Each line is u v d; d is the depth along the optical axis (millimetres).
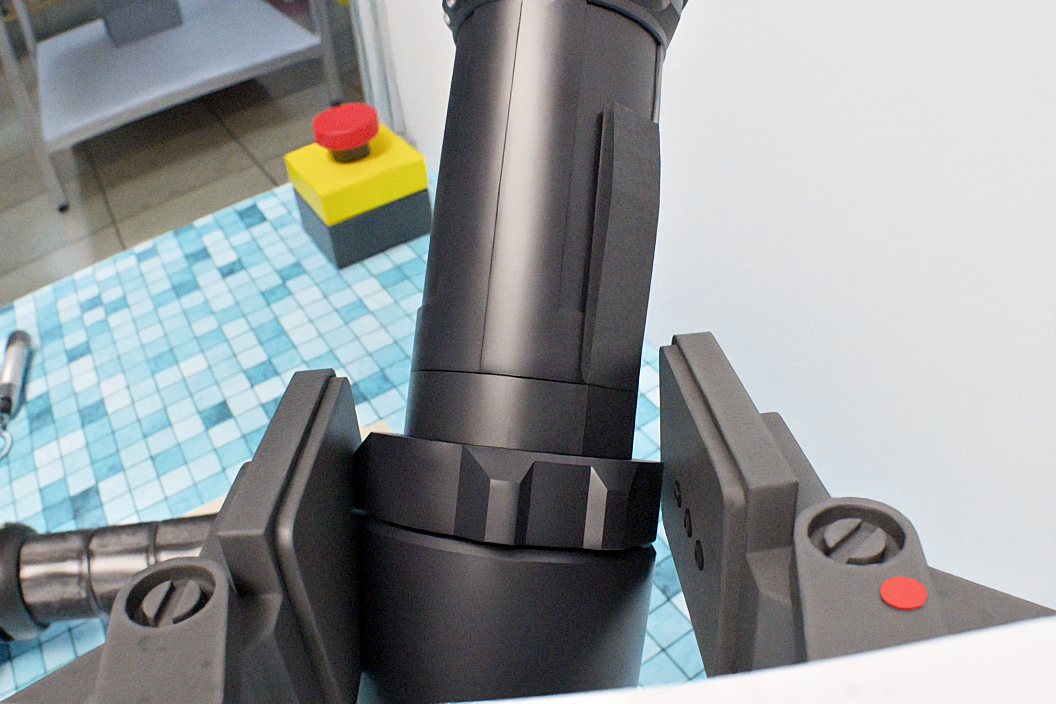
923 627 59
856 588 64
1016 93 191
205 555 85
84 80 2312
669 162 341
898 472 294
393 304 456
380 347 429
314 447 92
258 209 551
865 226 262
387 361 420
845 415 309
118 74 2301
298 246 510
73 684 66
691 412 92
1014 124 196
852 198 262
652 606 303
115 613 68
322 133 456
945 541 283
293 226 529
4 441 390
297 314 456
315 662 84
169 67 2276
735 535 79
